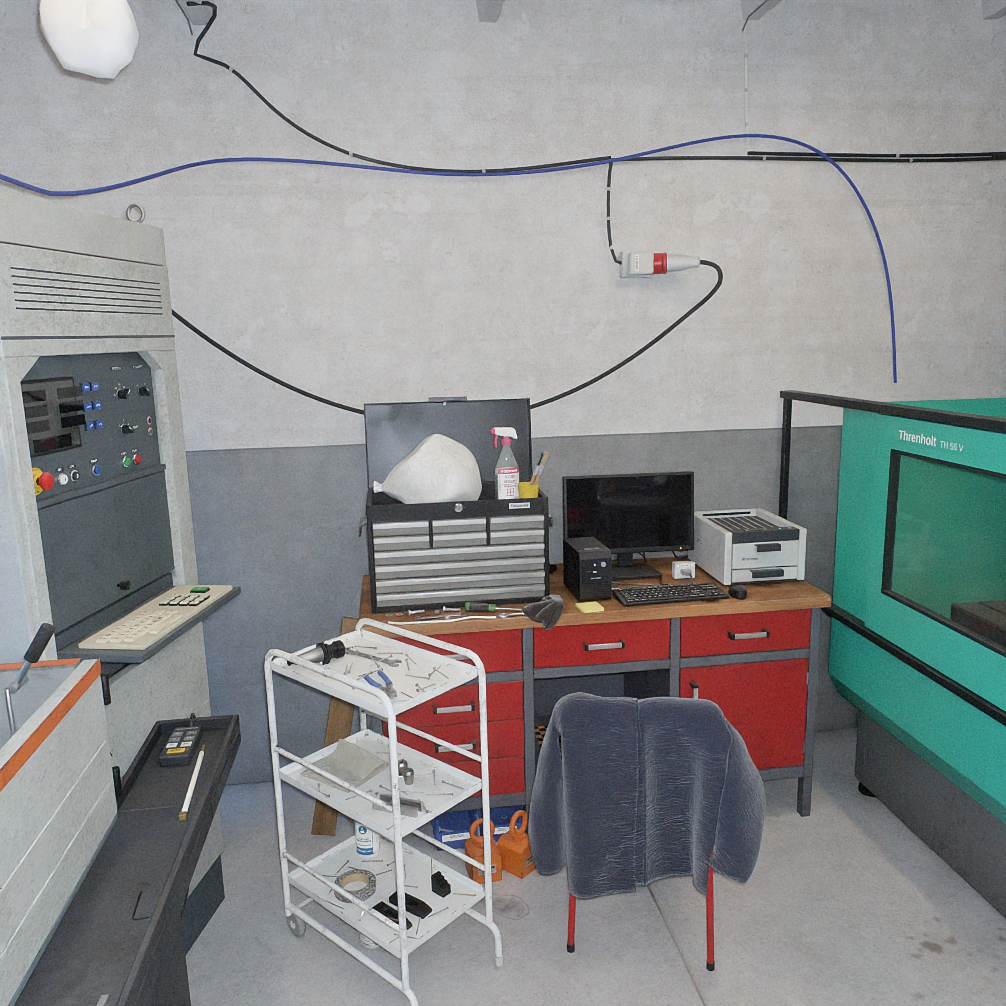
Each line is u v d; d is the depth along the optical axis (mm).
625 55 3072
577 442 3324
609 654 2854
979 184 3356
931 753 2588
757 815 2201
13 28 2782
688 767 2255
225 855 2933
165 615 2075
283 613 3287
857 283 3362
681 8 3068
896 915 2562
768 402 3405
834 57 3180
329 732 2954
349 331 3119
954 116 3288
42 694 1613
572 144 3105
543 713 3485
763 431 3426
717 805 2201
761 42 3131
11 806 1252
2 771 1225
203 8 2729
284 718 3370
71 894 1462
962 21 3222
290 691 3352
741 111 3169
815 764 3456
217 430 3120
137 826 1786
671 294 3264
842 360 3415
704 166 3188
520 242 3146
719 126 3168
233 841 3014
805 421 3443
